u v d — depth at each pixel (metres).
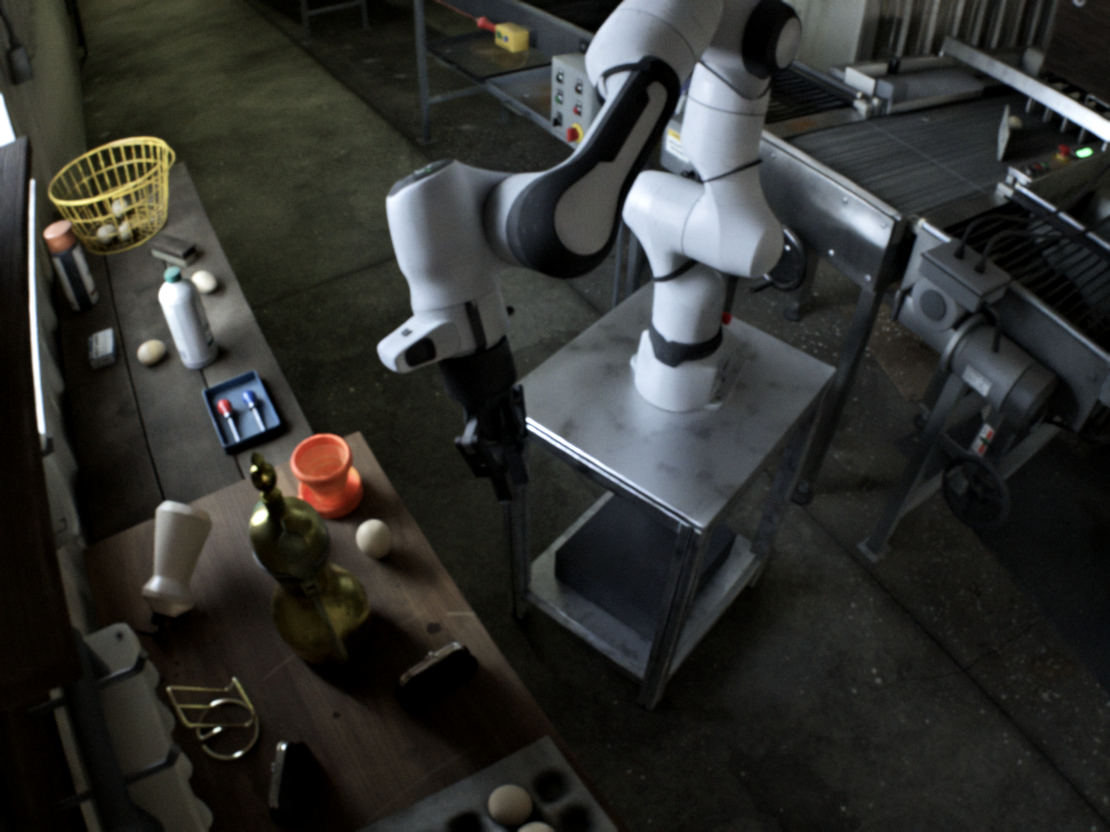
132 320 1.394
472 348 0.751
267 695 0.815
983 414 2.377
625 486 1.243
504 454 0.817
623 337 1.469
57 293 1.463
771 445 1.286
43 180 1.753
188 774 0.539
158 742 0.498
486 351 0.767
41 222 1.623
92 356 1.281
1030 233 1.233
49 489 0.882
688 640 1.680
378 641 0.876
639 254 2.474
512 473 0.871
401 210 0.706
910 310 1.464
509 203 0.705
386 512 1.011
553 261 0.691
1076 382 1.280
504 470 0.813
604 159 0.694
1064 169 1.743
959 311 1.358
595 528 1.759
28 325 0.394
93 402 1.232
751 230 1.062
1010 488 2.167
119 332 1.371
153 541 0.955
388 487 1.040
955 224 1.572
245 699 0.760
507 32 2.370
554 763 0.756
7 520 0.283
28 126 1.645
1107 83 1.115
